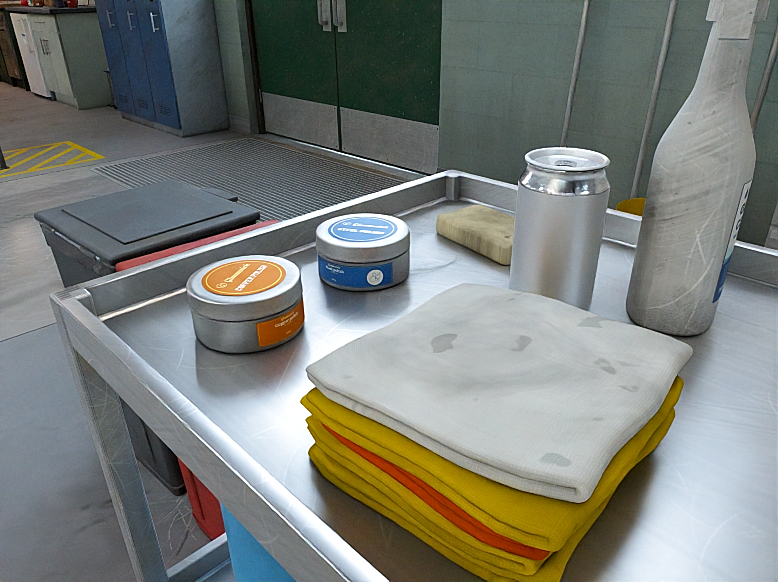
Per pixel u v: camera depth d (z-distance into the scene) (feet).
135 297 1.659
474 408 0.900
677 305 1.451
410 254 1.962
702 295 1.431
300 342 1.491
